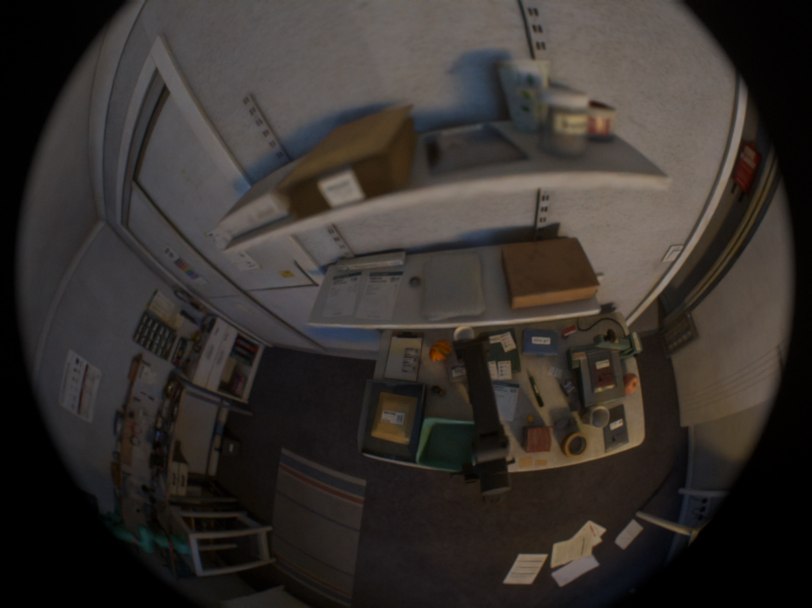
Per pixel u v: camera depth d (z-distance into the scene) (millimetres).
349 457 1277
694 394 403
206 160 463
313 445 1393
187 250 858
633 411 421
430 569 537
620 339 512
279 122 346
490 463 308
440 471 1070
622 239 437
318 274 768
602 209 391
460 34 196
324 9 161
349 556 672
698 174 167
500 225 508
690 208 248
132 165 349
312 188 246
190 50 139
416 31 202
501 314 430
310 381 1803
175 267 1091
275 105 313
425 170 242
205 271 1024
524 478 856
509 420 634
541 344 721
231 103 289
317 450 1358
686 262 714
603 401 480
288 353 2089
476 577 408
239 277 1075
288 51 221
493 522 712
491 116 308
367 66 260
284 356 2080
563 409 575
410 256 622
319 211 266
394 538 775
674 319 759
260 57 218
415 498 975
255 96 288
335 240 620
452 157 223
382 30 203
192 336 1603
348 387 1669
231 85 253
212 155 379
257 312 1399
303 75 267
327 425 1490
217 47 166
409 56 241
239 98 284
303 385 1795
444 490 970
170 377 1226
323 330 1524
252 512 942
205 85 232
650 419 642
